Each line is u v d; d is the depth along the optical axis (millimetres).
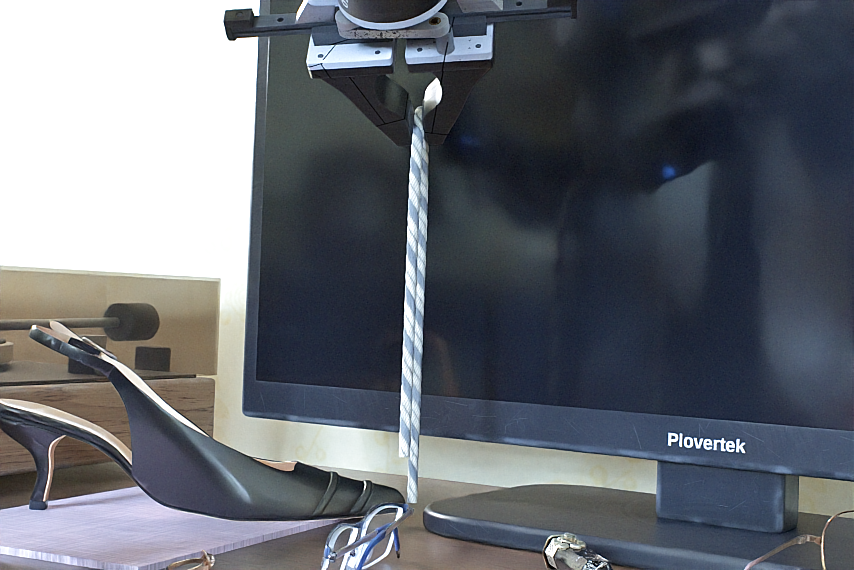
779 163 726
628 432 773
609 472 990
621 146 782
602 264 787
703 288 749
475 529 746
